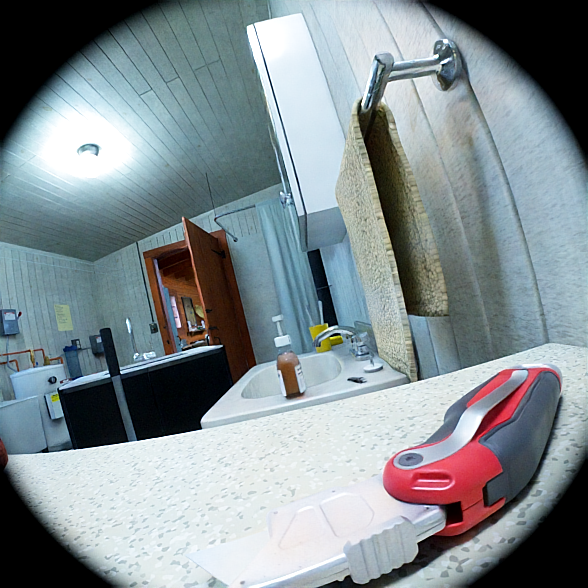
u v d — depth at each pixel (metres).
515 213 0.215
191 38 1.231
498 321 0.269
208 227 3.258
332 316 1.824
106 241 2.986
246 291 3.211
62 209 2.133
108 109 1.449
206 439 0.190
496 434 0.076
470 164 0.249
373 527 0.061
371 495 0.078
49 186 1.815
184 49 1.280
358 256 0.416
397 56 0.309
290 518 0.076
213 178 2.620
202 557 0.070
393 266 0.284
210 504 0.113
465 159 0.254
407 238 0.314
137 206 2.578
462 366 0.366
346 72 0.503
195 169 2.375
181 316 5.461
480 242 0.268
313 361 1.056
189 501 0.118
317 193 0.649
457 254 0.317
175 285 5.569
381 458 0.119
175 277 5.651
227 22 1.210
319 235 0.872
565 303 0.181
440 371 0.446
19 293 2.241
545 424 0.085
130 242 3.251
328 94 0.651
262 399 0.632
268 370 1.038
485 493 0.067
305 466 0.128
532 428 0.077
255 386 0.928
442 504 0.065
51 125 1.353
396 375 0.564
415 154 0.349
